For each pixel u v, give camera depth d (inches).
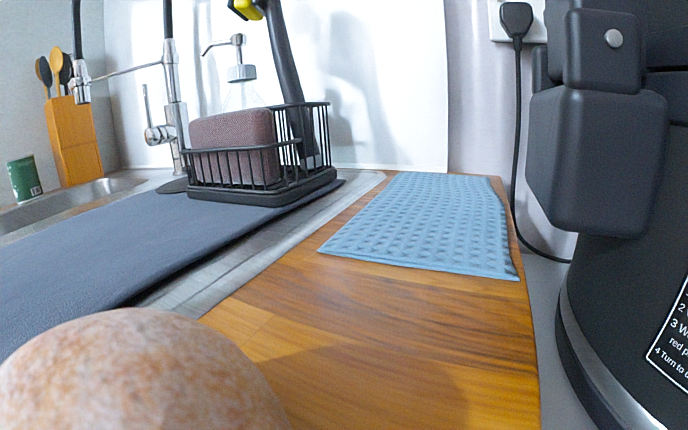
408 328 4.12
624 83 3.02
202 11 16.79
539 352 7.27
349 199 10.04
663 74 2.72
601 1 3.10
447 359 3.45
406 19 11.91
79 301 4.61
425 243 6.47
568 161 3.94
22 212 16.10
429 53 12.10
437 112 12.98
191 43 18.24
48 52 18.76
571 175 3.97
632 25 2.61
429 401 2.87
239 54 11.57
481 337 3.73
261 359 3.67
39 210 17.56
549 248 13.02
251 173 9.66
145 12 19.52
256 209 9.81
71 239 8.11
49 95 19.19
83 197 21.51
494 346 3.52
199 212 10.12
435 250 6.10
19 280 5.20
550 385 6.06
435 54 12.00
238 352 2.18
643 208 3.42
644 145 3.14
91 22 22.09
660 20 2.50
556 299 9.43
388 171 14.61
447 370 3.27
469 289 4.87
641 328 3.50
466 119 13.42
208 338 2.03
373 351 3.75
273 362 3.62
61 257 6.70
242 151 9.88
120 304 4.76
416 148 14.08
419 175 12.81
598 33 2.96
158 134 16.00
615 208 3.69
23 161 16.71
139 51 21.50
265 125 9.39
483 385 2.95
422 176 12.63
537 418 2.35
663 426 2.55
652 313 3.29
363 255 6.23
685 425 2.16
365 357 3.65
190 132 10.89
